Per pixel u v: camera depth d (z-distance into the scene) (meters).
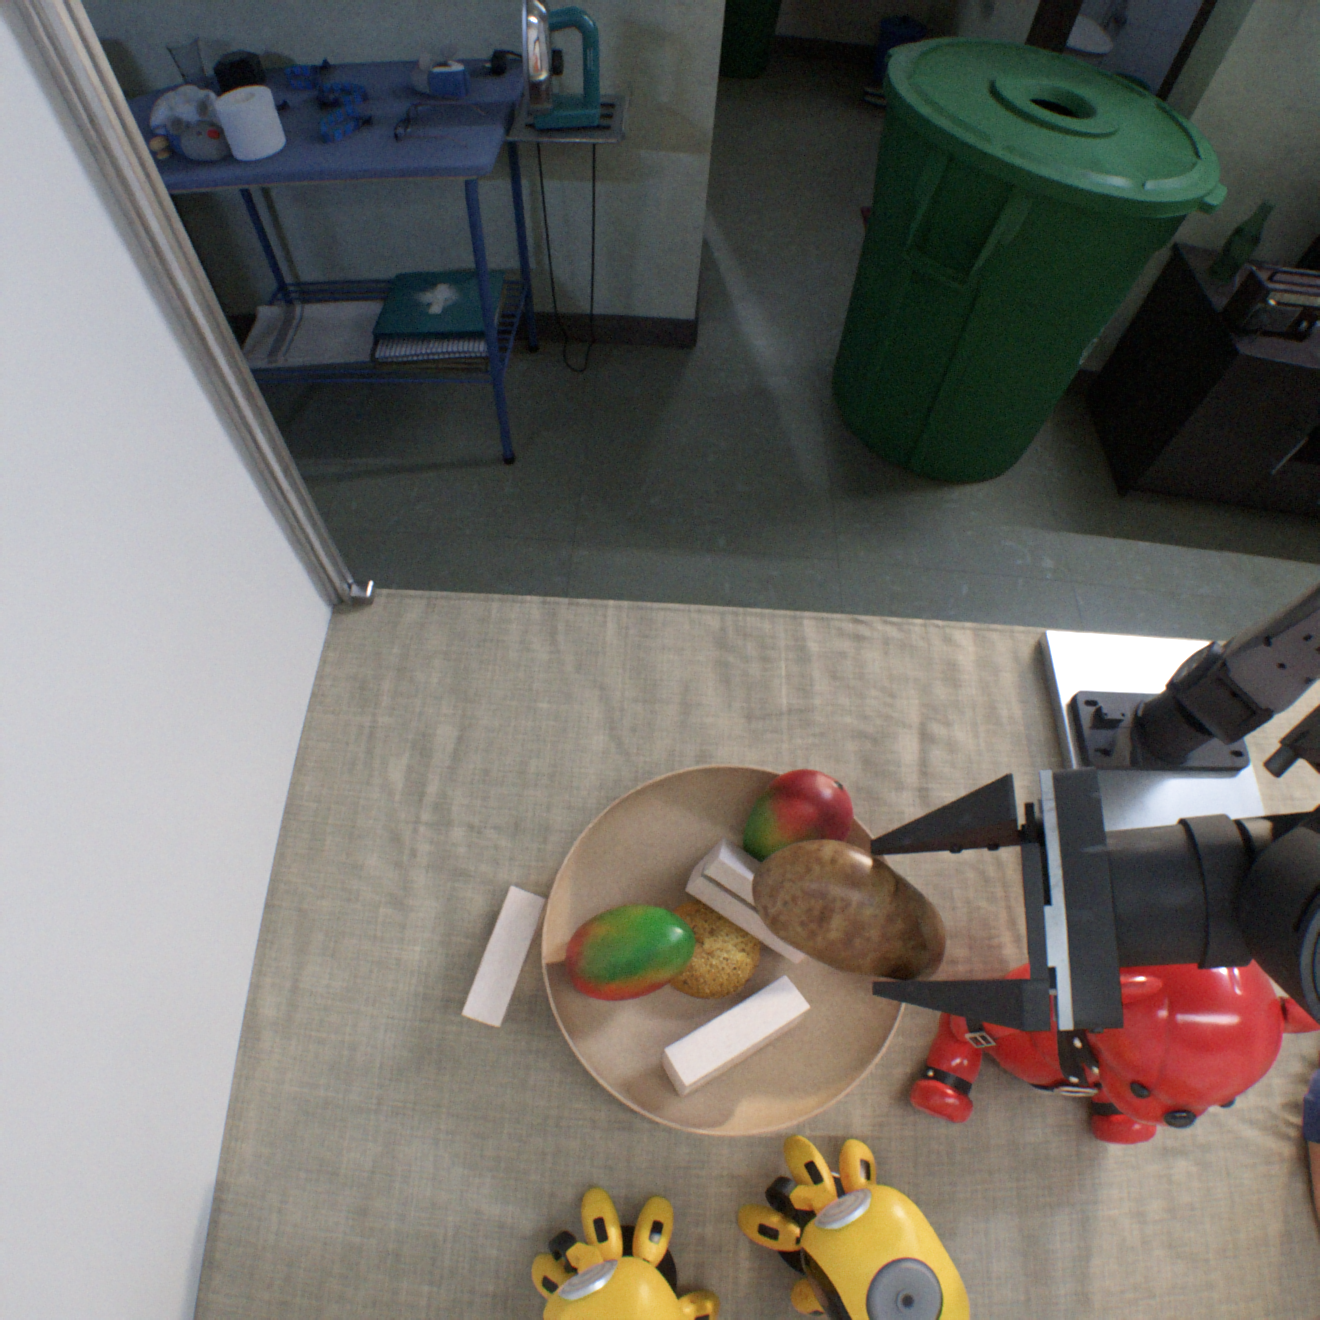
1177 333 1.618
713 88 1.435
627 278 1.895
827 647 0.703
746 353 2.082
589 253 1.832
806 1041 0.511
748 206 2.469
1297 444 1.558
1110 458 1.931
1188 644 0.697
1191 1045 0.327
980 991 0.278
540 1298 0.452
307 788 0.626
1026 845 0.275
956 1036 0.478
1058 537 1.812
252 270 1.879
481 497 1.814
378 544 1.745
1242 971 0.341
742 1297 0.455
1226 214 1.513
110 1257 0.355
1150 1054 0.339
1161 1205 0.476
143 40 1.327
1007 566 1.762
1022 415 1.653
